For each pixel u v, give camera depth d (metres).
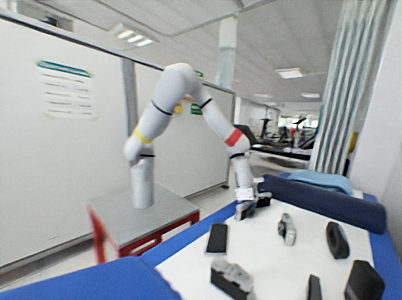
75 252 1.163
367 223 0.664
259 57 3.514
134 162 1.311
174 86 0.491
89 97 1.016
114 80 1.100
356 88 1.553
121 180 1.264
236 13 2.105
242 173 0.646
